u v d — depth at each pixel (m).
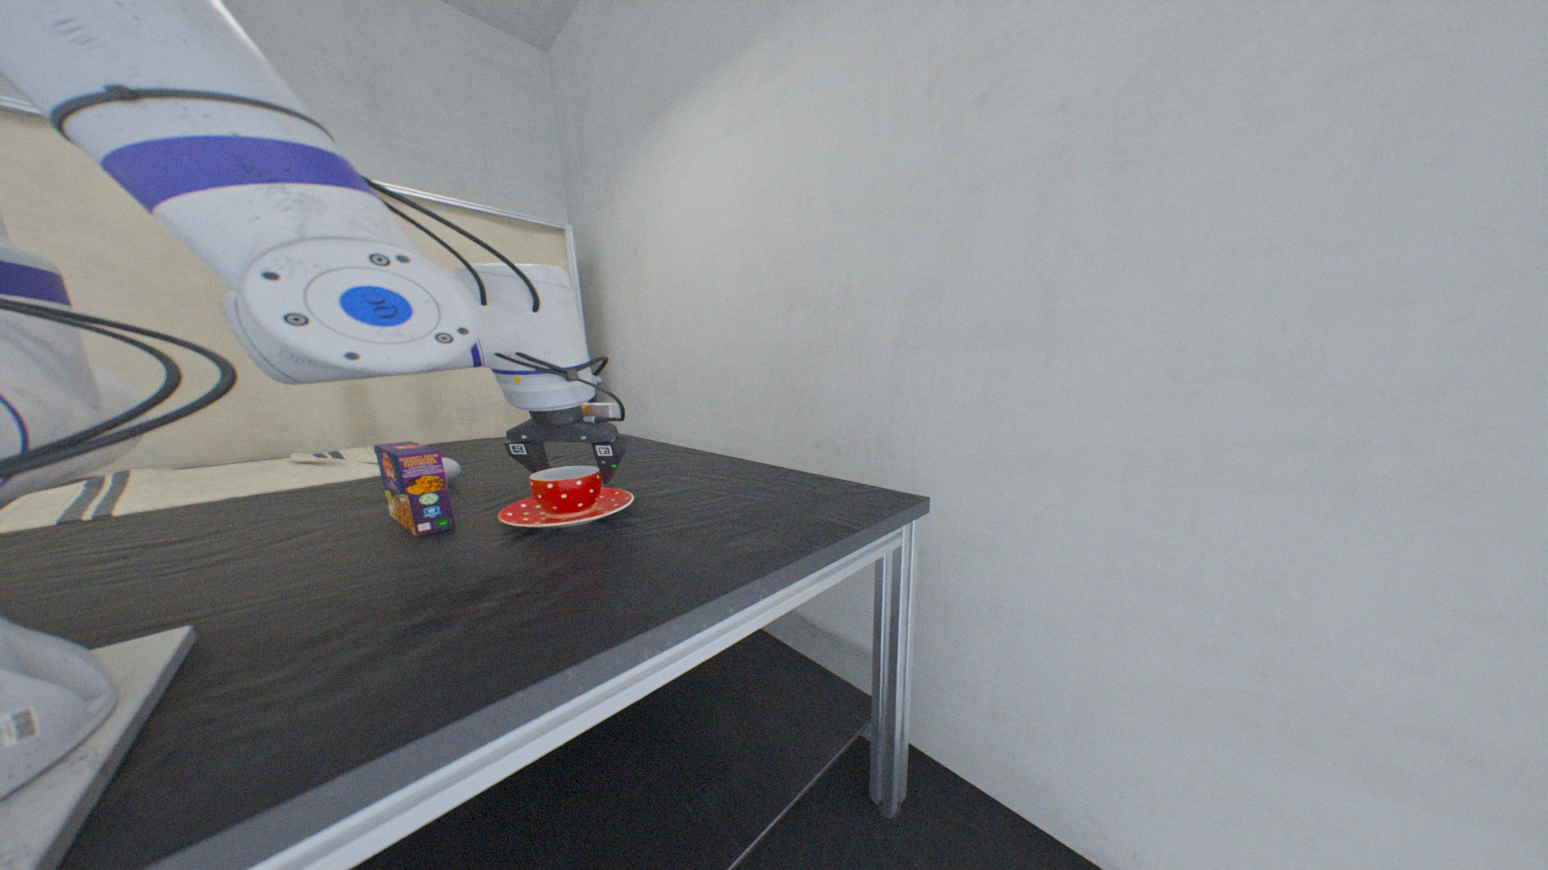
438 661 0.271
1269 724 0.482
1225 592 0.489
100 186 0.779
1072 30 0.498
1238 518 0.471
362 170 1.178
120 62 0.182
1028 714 0.674
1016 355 0.598
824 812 0.723
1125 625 0.562
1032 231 0.560
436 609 0.332
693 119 0.988
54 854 0.158
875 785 0.714
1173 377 0.488
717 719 0.701
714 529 0.496
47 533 0.509
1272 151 0.411
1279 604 0.460
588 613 0.324
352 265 0.229
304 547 0.458
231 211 0.208
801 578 0.421
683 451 1.004
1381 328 0.385
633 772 0.610
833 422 0.850
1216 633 0.500
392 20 1.181
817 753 0.637
